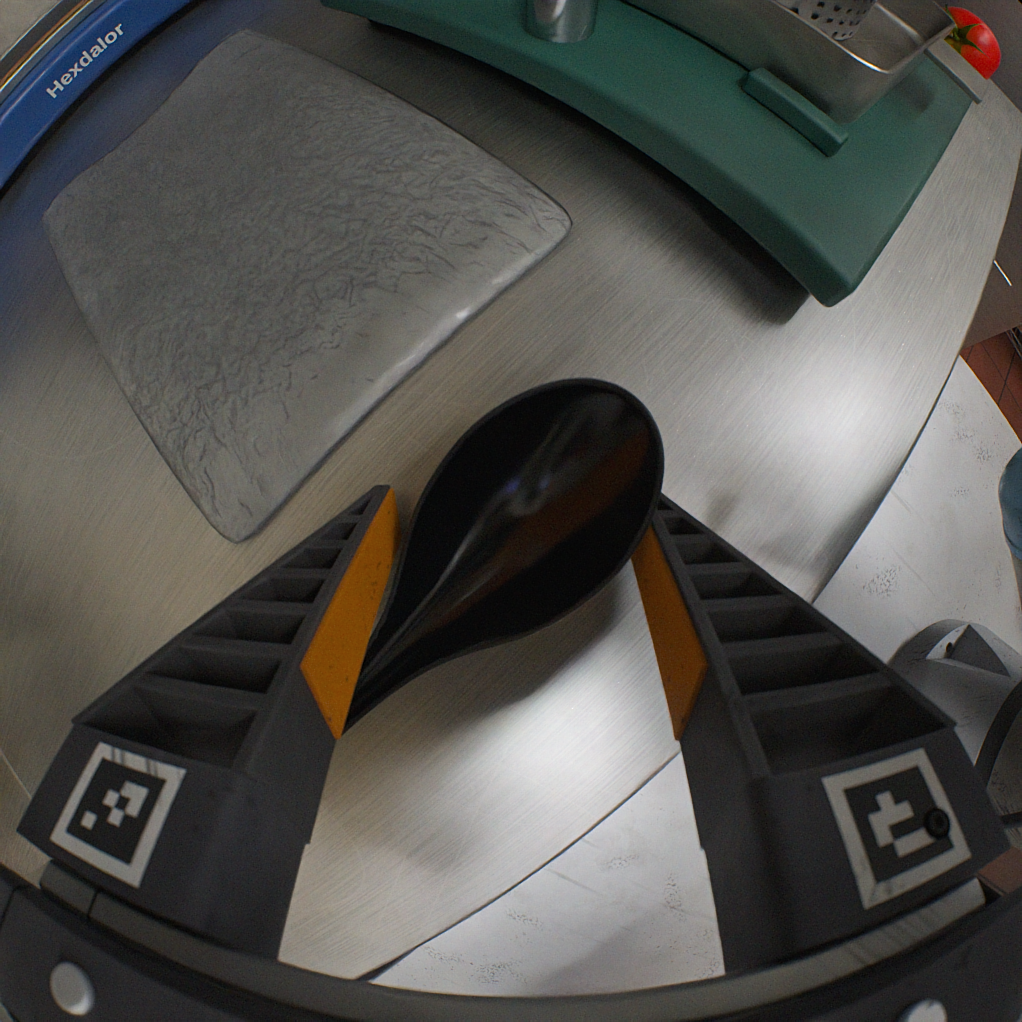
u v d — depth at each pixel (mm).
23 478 138
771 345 133
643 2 101
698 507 132
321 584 88
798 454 132
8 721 136
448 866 131
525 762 131
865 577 224
